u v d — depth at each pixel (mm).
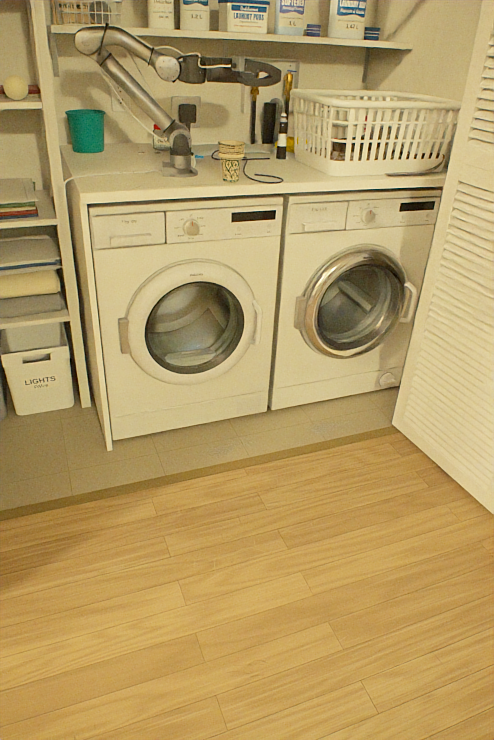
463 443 1816
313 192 1800
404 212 1918
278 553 1595
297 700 1236
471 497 1825
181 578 1506
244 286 1794
